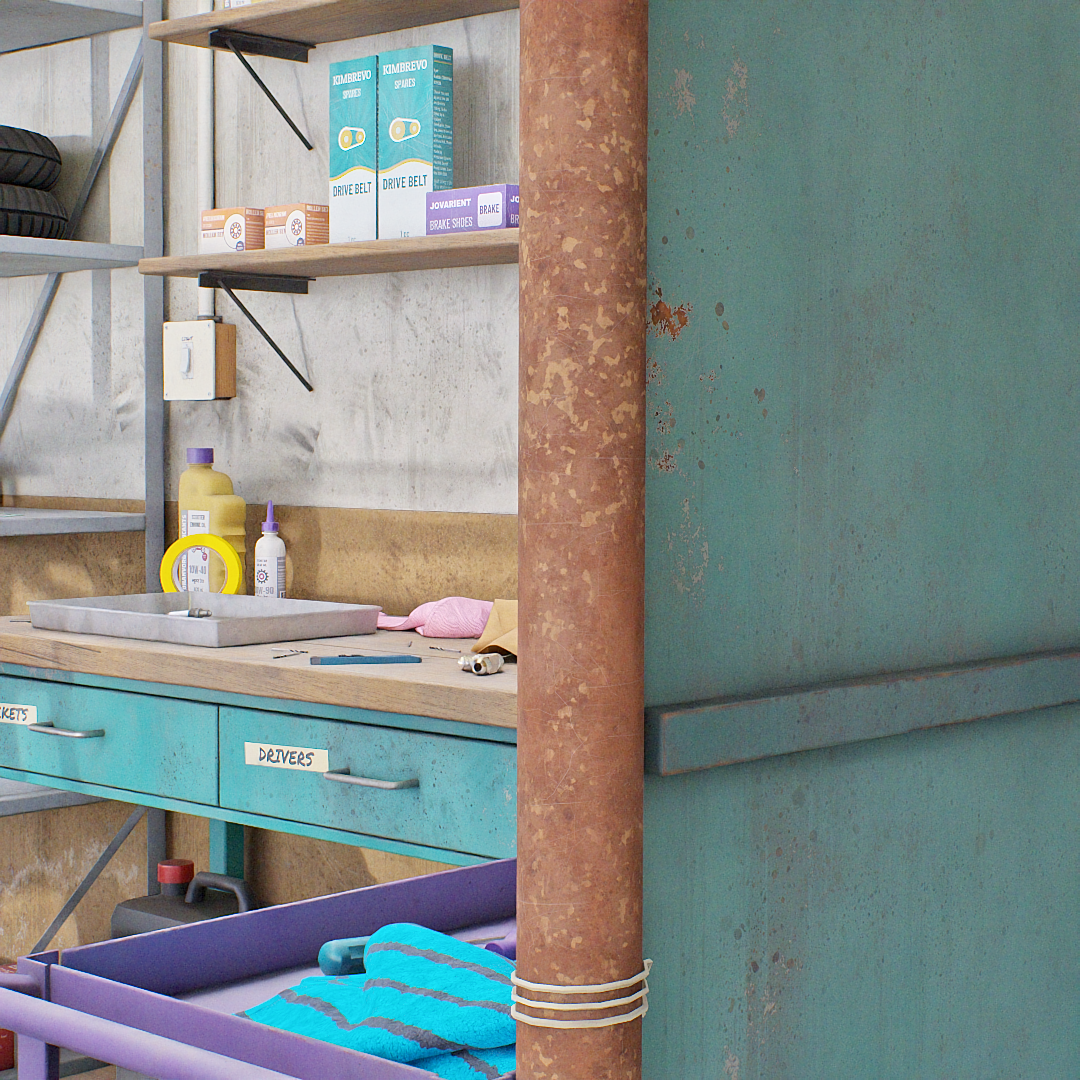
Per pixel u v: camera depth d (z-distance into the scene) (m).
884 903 1.201
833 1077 1.170
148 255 3.404
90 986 1.322
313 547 3.238
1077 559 1.347
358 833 2.404
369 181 2.952
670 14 1.036
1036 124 1.291
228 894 3.037
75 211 3.577
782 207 1.108
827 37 1.131
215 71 3.353
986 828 1.278
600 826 0.987
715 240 1.068
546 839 0.991
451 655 2.547
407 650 2.604
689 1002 1.075
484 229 2.724
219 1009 1.416
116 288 3.541
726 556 1.084
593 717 0.984
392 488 3.118
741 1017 1.107
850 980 1.179
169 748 2.618
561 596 0.982
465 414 3.014
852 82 1.149
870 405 1.173
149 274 3.150
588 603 0.981
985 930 1.282
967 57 1.232
